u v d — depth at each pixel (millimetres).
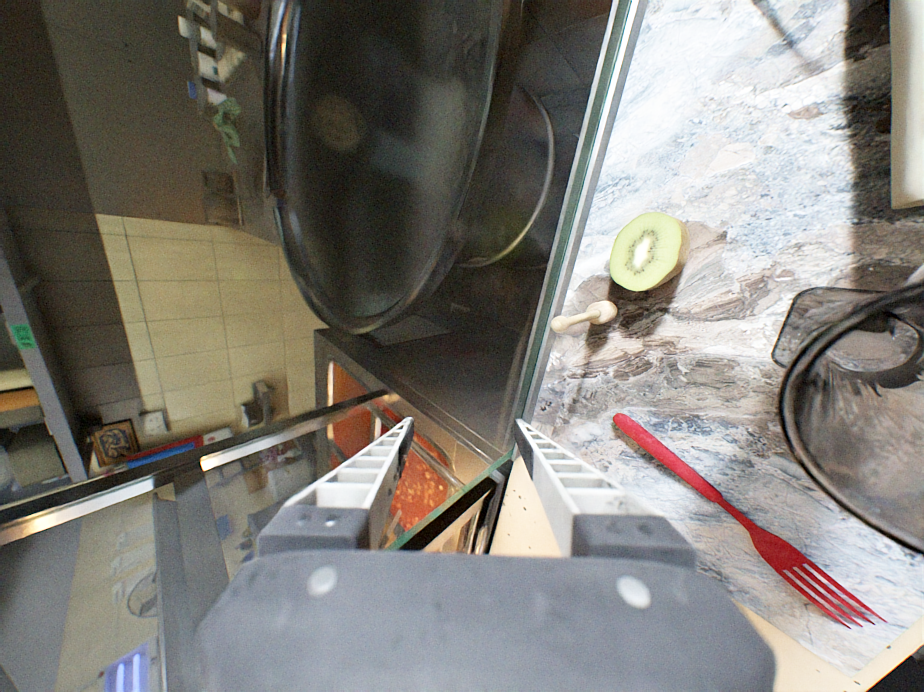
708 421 234
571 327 302
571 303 298
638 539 82
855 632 196
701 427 238
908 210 160
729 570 239
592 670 50
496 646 54
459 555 73
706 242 219
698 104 211
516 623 57
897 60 141
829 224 179
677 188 226
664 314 244
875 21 158
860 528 188
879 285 169
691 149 217
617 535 83
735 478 228
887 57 157
